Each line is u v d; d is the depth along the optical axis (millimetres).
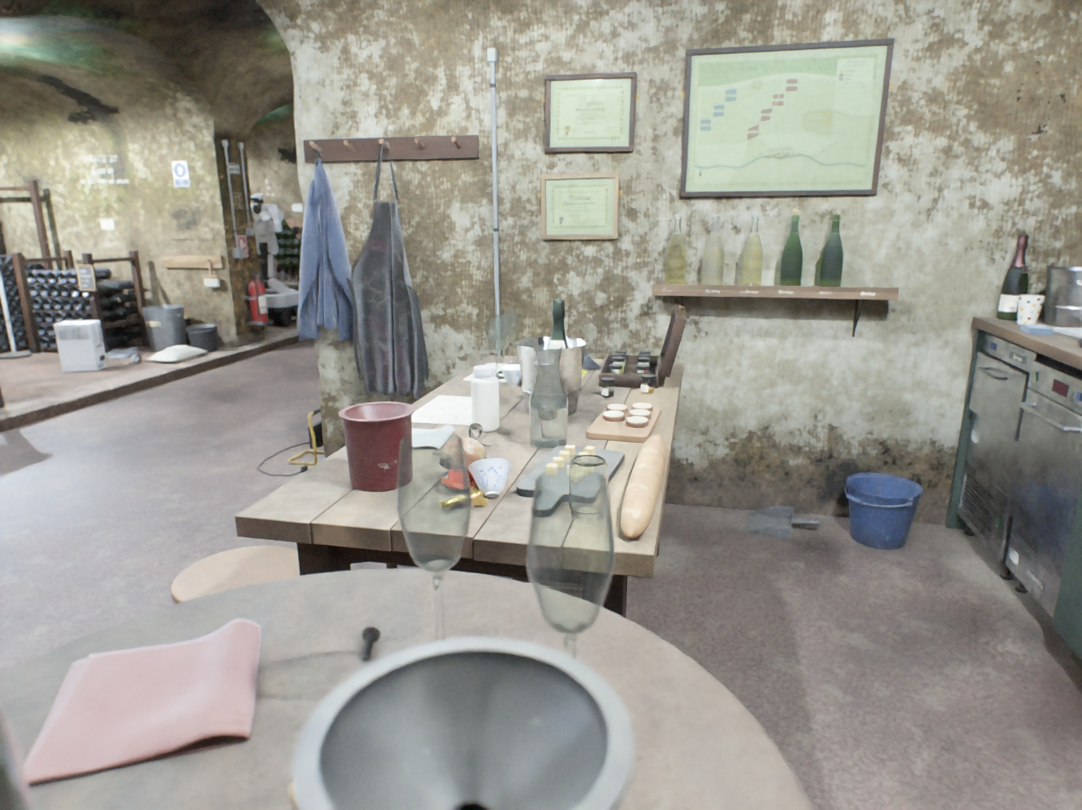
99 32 5098
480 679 391
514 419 2002
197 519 3208
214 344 6857
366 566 2766
